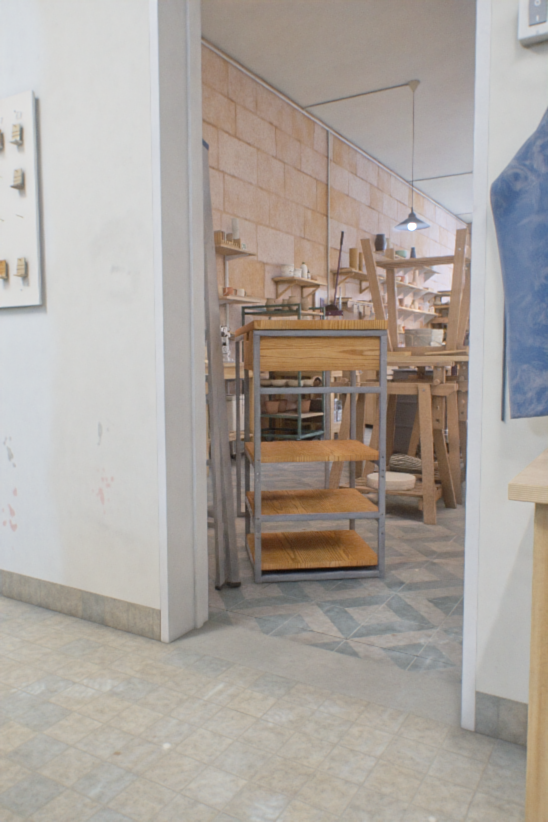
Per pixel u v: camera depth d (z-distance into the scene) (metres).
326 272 7.421
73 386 2.036
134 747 1.405
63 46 1.948
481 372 1.391
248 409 2.812
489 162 1.350
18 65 2.055
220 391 2.262
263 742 1.421
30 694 1.628
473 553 1.429
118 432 1.951
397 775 1.308
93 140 1.915
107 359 1.952
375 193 8.615
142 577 1.945
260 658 1.816
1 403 2.223
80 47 1.913
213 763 1.349
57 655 1.839
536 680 0.906
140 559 1.944
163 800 1.237
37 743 1.422
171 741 1.427
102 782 1.290
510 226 1.301
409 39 5.331
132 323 1.890
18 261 2.059
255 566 2.407
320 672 1.734
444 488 3.559
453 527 3.182
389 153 8.346
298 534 2.839
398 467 3.923
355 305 7.514
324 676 1.712
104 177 1.903
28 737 1.444
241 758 1.365
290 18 4.990
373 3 4.783
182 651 1.861
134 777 1.305
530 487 0.863
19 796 1.250
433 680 1.688
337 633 1.976
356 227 8.119
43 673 1.735
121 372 1.927
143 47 1.793
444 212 11.435
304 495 2.752
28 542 2.205
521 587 1.381
